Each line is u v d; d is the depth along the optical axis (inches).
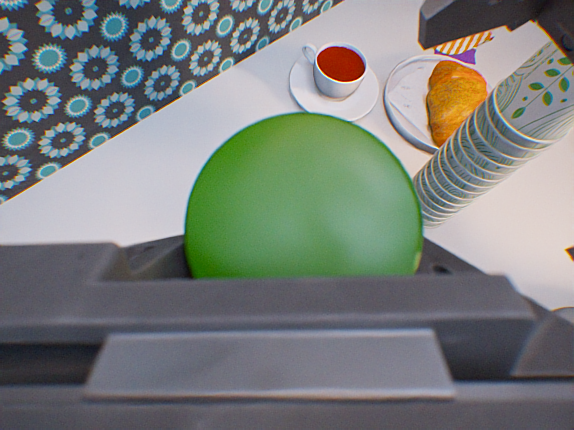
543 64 12.13
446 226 22.08
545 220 22.96
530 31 29.18
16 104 16.18
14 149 17.80
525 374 2.52
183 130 22.58
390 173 3.30
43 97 16.83
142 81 20.24
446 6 4.25
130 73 19.27
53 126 18.38
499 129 14.20
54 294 1.98
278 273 3.23
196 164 21.84
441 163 17.90
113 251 2.28
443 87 23.40
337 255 3.21
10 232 19.27
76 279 2.06
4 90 15.36
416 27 27.97
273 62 25.26
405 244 3.23
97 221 19.97
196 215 3.37
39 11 14.05
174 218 20.49
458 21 4.64
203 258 3.32
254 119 23.41
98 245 2.30
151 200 20.73
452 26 4.68
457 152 16.62
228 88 24.08
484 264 21.44
